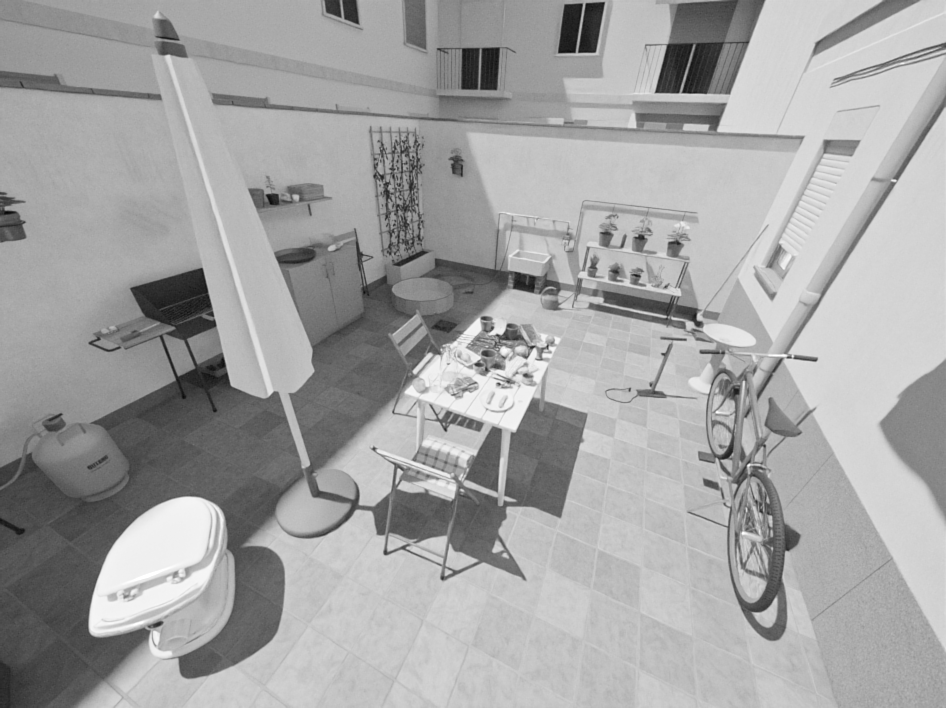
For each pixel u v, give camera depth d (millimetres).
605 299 5267
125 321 2619
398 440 2740
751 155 3905
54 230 2192
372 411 2998
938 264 1694
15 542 1988
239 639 1667
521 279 5678
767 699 1581
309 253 3644
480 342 2621
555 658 1661
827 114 3305
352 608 1790
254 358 1527
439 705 1509
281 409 2968
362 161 4332
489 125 4797
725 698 1576
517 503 2330
